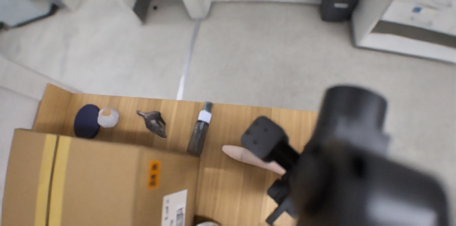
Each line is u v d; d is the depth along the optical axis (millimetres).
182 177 290
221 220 340
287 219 324
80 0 2025
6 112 313
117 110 436
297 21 1429
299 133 361
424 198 61
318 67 1305
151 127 381
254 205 339
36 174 196
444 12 706
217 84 1383
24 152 209
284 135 221
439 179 69
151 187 203
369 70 1242
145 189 191
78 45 1777
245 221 334
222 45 1464
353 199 61
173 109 413
